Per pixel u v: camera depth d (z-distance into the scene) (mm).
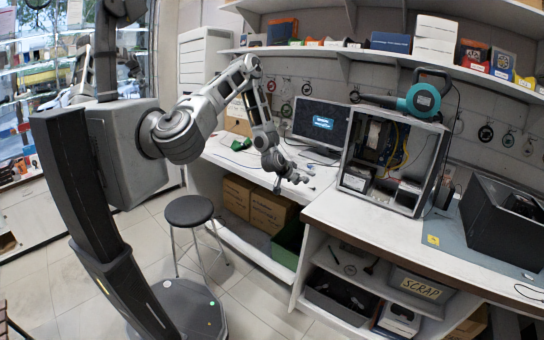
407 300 757
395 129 846
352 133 843
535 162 613
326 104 1165
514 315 578
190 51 1569
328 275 1305
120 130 352
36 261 974
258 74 636
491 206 496
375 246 619
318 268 1190
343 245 1062
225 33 1515
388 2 835
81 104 417
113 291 425
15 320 474
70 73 1268
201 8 1742
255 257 1436
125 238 1548
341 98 1257
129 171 395
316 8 1148
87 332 723
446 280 484
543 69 466
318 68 1280
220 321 863
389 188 962
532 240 392
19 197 894
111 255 407
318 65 1273
